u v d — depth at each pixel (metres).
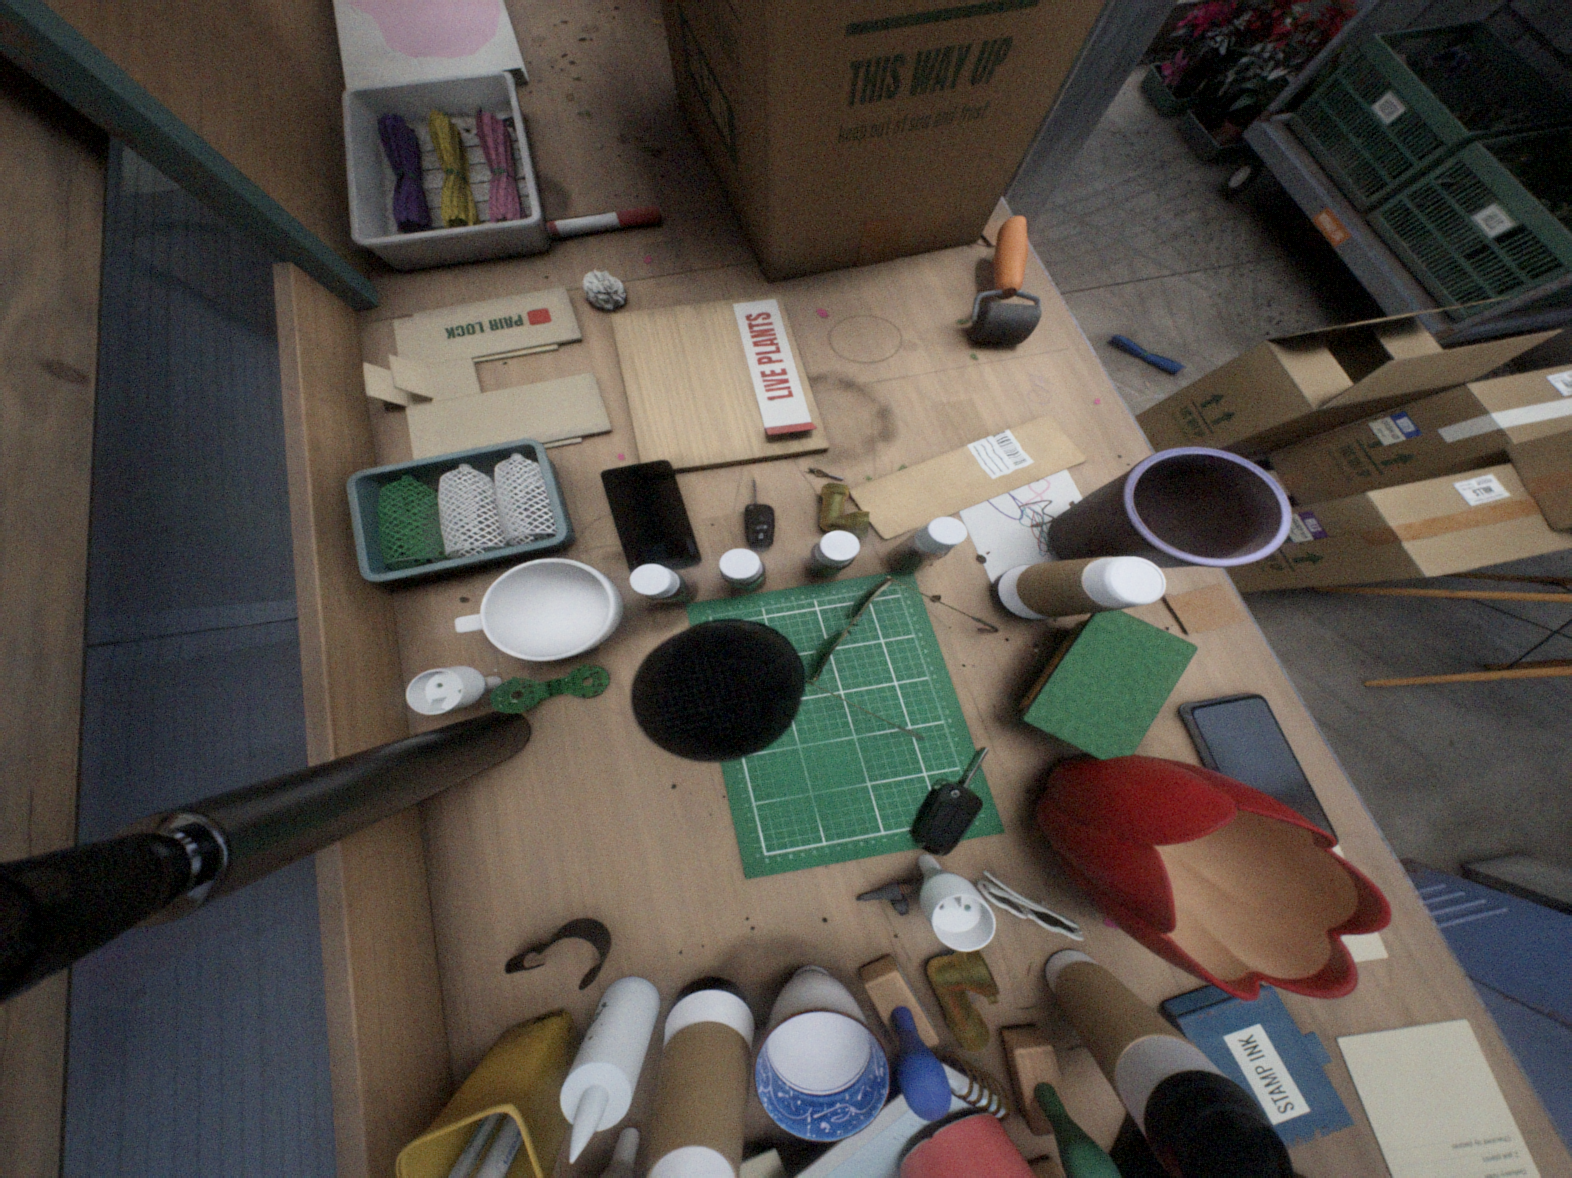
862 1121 0.230
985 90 0.305
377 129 0.467
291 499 0.312
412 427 0.388
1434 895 0.956
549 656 0.285
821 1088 0.248
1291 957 0.224
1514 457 0.832
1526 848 1.107
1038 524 0.371
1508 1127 0.274
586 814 0.317
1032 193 1.107
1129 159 1.668
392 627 0.345
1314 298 1.514
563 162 0.469
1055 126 0.876
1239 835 0.276
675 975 0.294
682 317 0.407
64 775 0.199
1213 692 0.338
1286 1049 0.271
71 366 0.245
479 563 0.347
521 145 0.422
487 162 0.446
